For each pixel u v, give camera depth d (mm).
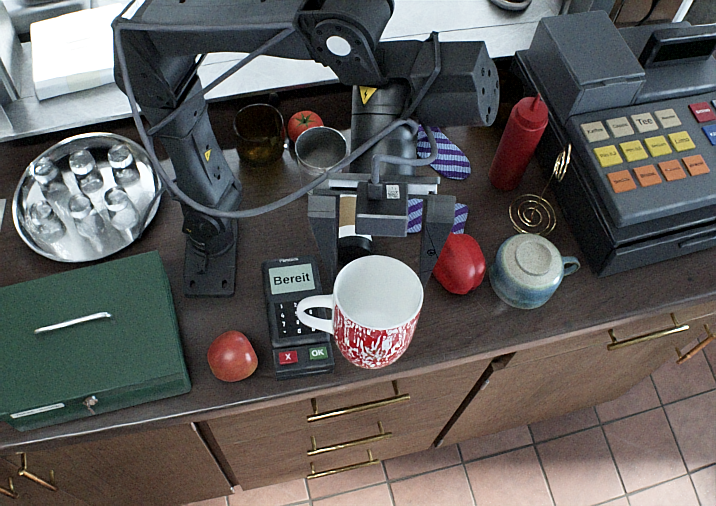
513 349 1017
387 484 1763
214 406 930
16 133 1039
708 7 2468
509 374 1228
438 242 635
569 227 1098
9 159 1101
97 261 1022
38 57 1083
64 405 847
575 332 1025
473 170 1139
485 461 1803
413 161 560
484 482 1776
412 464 1789
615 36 1038
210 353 911
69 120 1056
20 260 1015
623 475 1797
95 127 1140
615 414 1879
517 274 984
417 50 598
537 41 1075
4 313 880
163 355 868
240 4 602
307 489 1745
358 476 1768
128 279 915
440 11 1214
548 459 1812
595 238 1021
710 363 1966
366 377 963
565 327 1014
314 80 1118
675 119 1042
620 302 1039
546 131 1098
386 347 656
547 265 987
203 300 1003
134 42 643
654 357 1450
